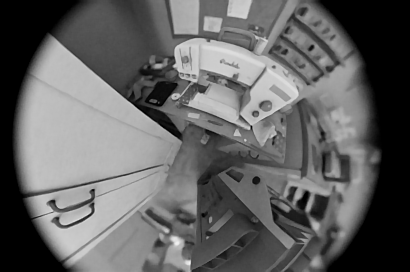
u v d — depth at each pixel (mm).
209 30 192
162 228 502
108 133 140
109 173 161
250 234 86
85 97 54
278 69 94
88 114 74
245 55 99
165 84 401
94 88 64
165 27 194
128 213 266
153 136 382
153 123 331
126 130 203
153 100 373
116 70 266
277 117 365
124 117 173
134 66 367
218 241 99
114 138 164
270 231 62
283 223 66
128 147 234
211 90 312
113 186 174
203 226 236
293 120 330
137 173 319
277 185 896
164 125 1158
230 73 157
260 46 80
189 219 788
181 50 124
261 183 183
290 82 84
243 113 270
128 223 531
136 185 327
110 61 194
